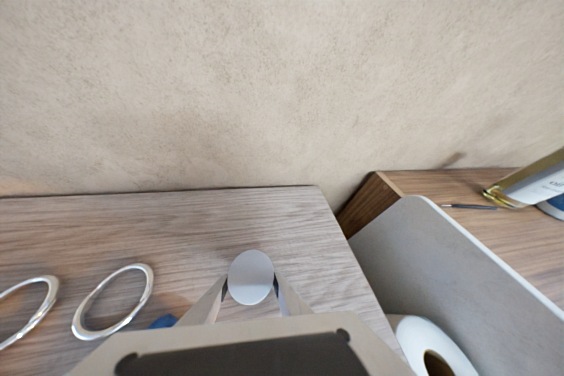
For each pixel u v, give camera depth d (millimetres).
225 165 282
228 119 217
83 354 136
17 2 120
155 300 168
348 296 189
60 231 214
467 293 191
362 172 362
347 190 416
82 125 195
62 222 224
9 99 165
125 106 186
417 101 239
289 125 238
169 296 172
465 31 178
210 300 111
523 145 375
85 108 181
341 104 224
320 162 314
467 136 319
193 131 223
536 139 364
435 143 321
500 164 431
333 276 205
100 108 183
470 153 368
